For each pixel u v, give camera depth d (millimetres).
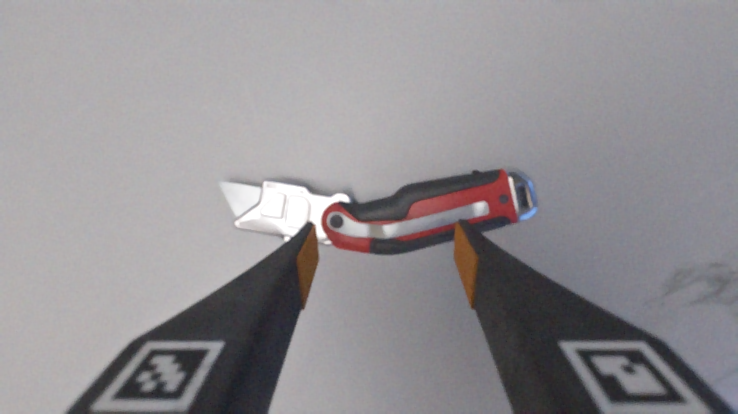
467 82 198
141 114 208
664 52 191
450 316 209
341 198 193
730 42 189
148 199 213
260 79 203
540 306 94
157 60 205
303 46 201
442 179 187
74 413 68
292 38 201
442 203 183
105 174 213
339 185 206
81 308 220
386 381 215
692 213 198
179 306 217
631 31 191
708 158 195
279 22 200
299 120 204
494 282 108
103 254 217
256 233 211
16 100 212
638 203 199
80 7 205
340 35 199
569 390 69
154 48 205
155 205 213
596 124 196
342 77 201
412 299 210
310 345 215
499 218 184
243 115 206
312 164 206
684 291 202
